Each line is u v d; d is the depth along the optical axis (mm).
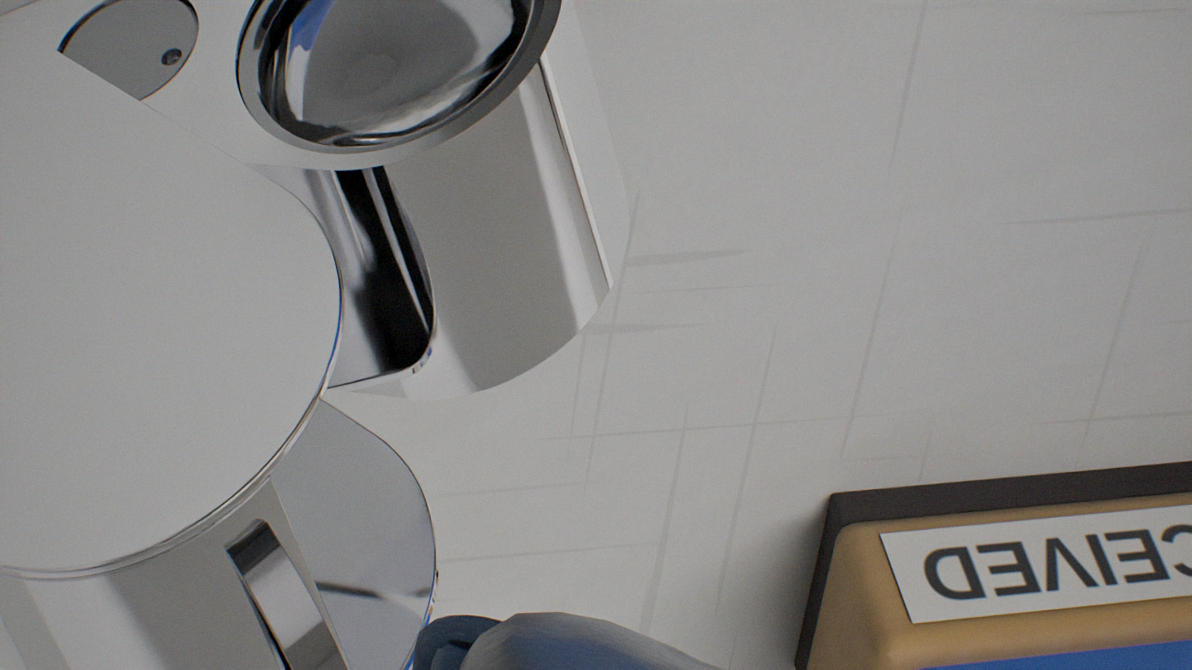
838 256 241
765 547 261
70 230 189
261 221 185
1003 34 231
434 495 247
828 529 259
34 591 173
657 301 239
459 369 199
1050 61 234
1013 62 233
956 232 243
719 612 265
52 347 182
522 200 193
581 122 196
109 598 172
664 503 254
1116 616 251
